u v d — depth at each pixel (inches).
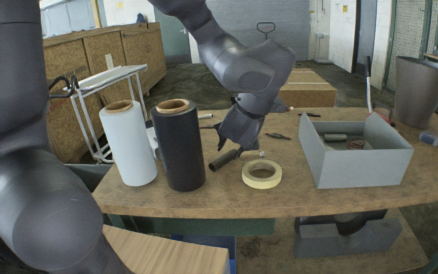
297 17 227.45
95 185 50.95
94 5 146.94
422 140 29.64
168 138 21.24
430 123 34.58
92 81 72.53
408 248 39.38
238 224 28.43
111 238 21.82
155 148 29.82
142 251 20.44
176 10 12.45
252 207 22.42
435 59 93.05
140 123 23.43
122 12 236.39
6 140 8.33
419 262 35.65
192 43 253.65
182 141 21.49
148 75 166.61
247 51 17.66
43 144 10.08
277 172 25.42
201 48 20.03
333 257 41.83
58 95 56.98
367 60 33.42
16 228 5.65
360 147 28.19
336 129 32.38
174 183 24.30
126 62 130.75
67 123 82.30
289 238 47.81
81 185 8.18
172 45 255.91
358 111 40.66
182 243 21.21
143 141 24.28
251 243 47.71
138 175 25.22
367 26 160.41
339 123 31.82
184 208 22.95
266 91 20.53
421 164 24.94
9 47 5.90
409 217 53.70
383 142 26.26
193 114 21.18
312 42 242.00
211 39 19.39
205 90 166.79
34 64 7.14
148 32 163.37
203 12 16.85
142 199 24.38
